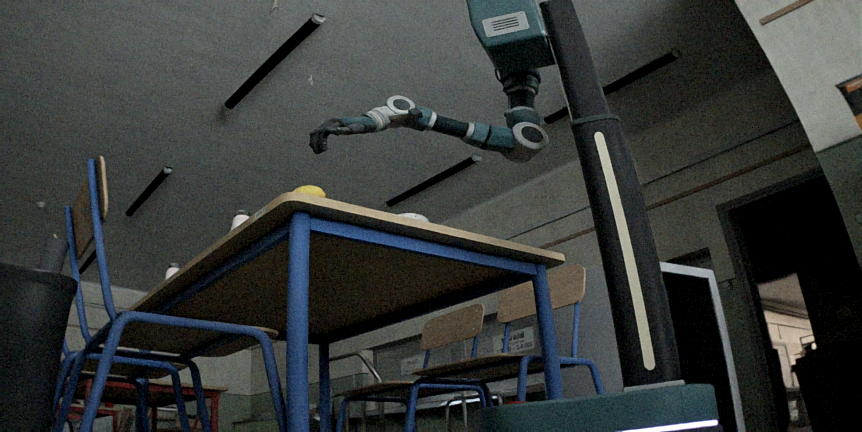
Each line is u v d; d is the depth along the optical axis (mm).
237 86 4345
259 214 1330
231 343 1343
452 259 1516
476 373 1879
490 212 6362
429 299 1989
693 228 4540
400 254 1578
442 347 6590
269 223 1357
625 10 3692
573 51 1408
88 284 8561
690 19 3756
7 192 5684
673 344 1048
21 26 3445
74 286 1024
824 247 6168
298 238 1266
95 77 4075
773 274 6581
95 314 8435
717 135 4567
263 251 1417
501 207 6258
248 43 3892
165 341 1321
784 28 2619
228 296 1887
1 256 7447
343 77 4324
